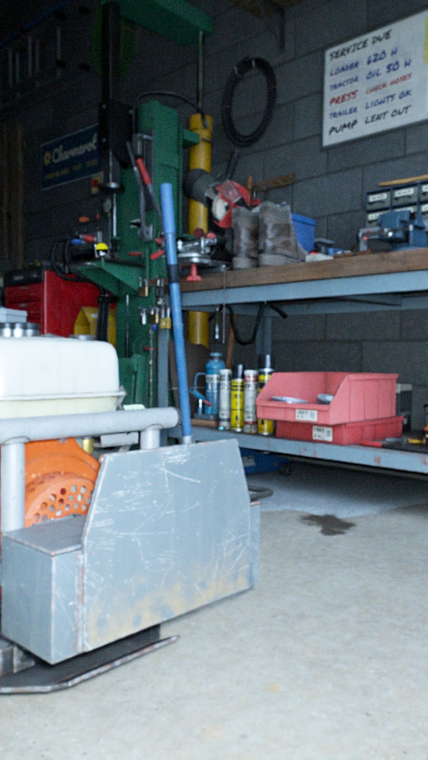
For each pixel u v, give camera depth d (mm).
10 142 5014
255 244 2504
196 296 2648
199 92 3355
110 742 866
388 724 917
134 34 4041
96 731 891
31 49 4646
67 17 4387
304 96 3170
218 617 1277
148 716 928
